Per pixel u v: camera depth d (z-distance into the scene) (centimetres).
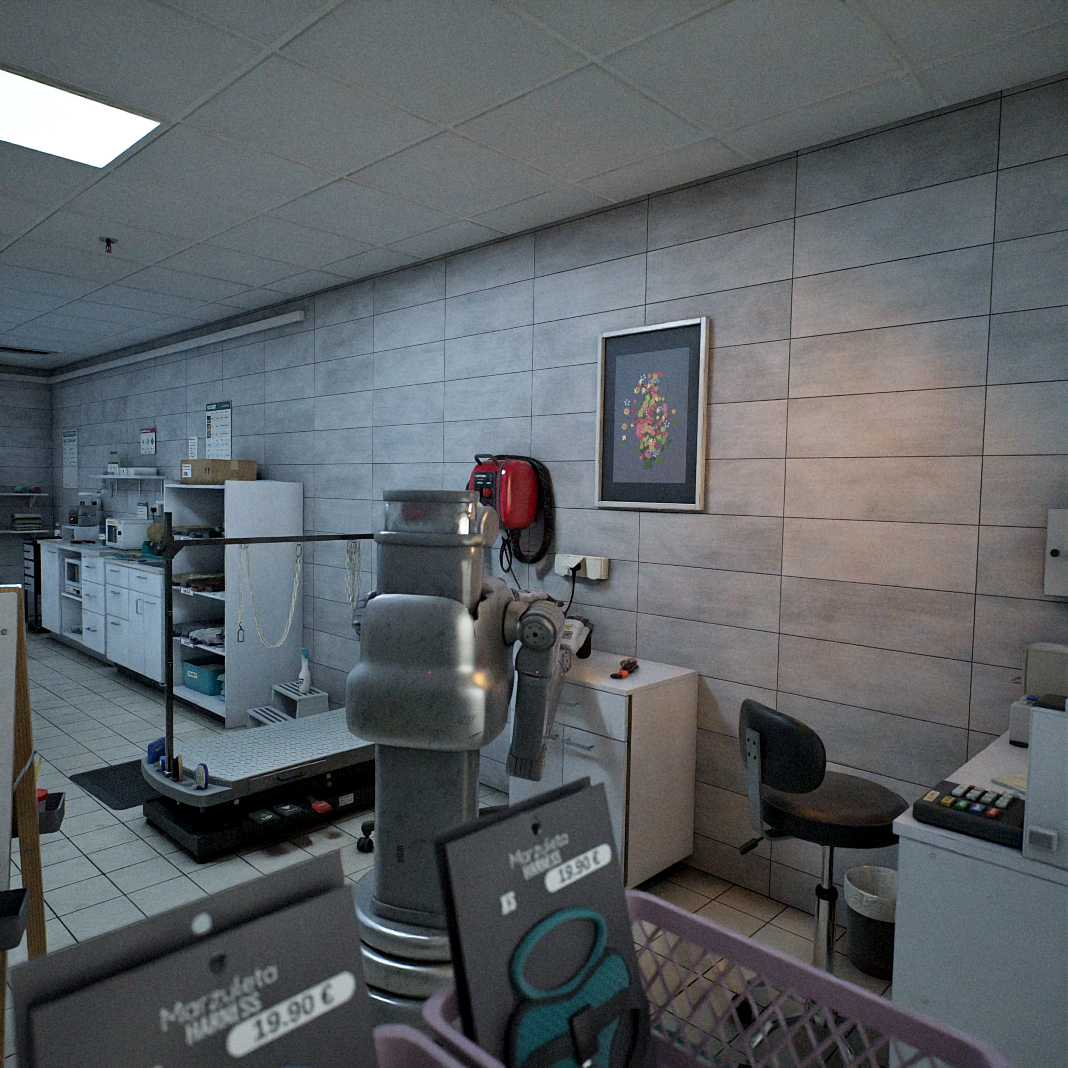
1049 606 218.5
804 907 270.2
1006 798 150.9
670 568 303.7
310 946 50.9
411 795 206.0
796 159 264.7
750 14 188.8
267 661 475.1
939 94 226.0
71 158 278.9
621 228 315.2
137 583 541.6
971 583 231.8
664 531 305.1
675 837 290.6
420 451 406.8
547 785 289.8
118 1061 42.3
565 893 67.2
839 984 61.7
